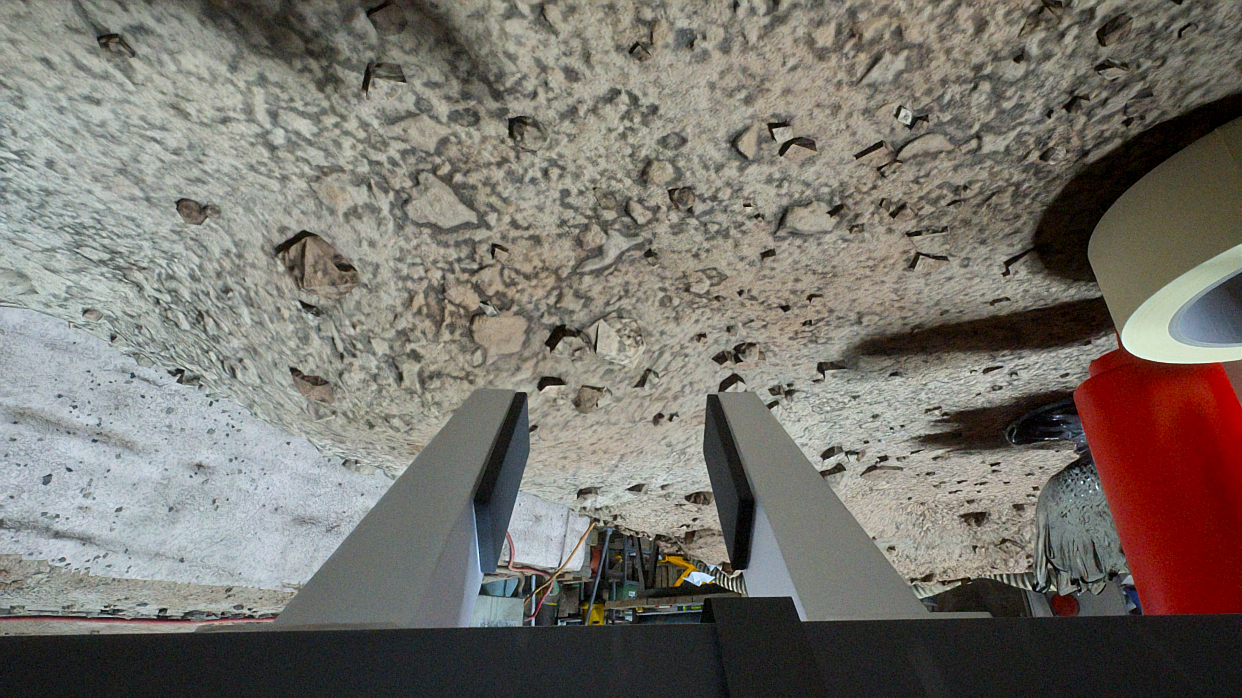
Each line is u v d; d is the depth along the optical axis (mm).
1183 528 226
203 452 972
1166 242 186
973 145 186
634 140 181
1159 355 231
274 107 168
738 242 228
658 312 263
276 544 1062
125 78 158
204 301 240
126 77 158
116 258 229
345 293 220
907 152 189
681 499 514
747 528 77
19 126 172
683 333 283
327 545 1134
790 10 146
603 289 243
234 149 181
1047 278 253
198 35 148
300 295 225
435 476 75
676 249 230
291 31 148
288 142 179
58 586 834
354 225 204
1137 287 197
